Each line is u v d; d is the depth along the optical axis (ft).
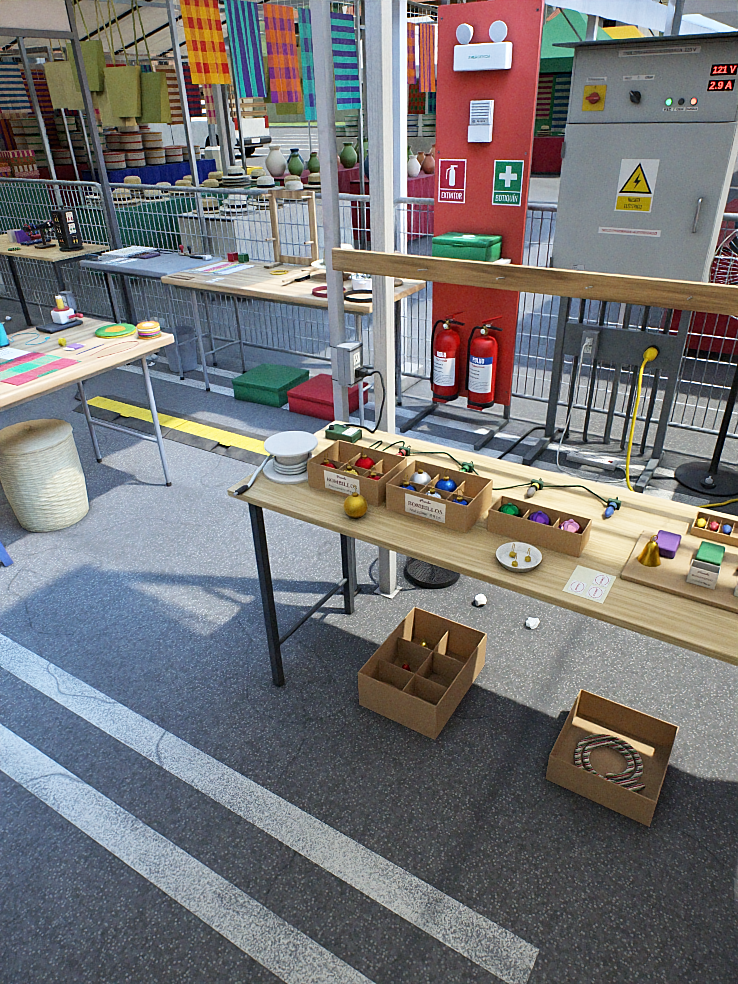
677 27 8.862
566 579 4.749
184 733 6.751
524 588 4.693
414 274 5.995
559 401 12.442
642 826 5.767
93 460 12.000
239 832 5.821
